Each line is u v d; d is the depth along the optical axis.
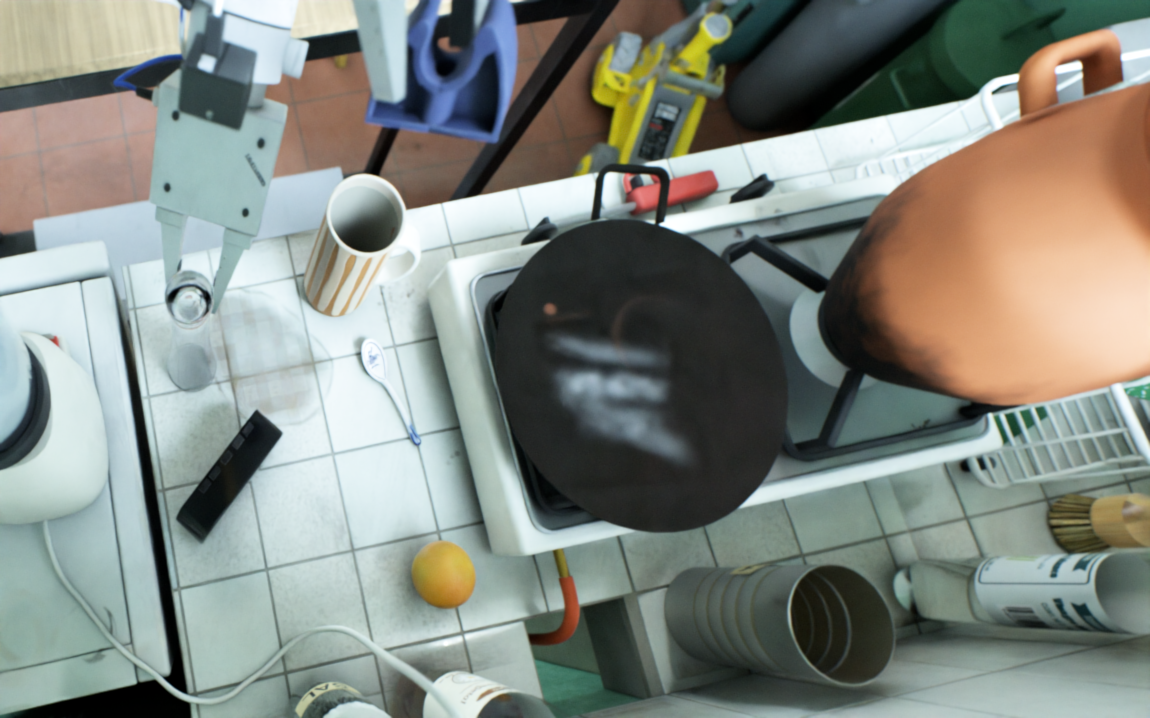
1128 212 0.321
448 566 0.492
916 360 0.416
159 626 0.536
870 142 0.637
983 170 0.375
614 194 0.625
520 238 0.616
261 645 0.543
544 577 0.555
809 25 1.382
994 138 0.383
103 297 0.591
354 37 0.641
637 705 0.521
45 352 0.435
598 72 1.555
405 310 0.601
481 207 0.622
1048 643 0.463
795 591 0.498
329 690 0.467
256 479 0.570
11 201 1.552
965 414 0.507
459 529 0.562
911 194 0.415
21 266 0.597
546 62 0.754
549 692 0.628
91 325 0.586
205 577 0.553
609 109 1.607
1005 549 0.561
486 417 0.513
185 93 0.285
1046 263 0.347
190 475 0.570
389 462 0.573
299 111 1.602
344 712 0.406
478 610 0.549
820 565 0.440
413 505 0.566
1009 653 0.460
